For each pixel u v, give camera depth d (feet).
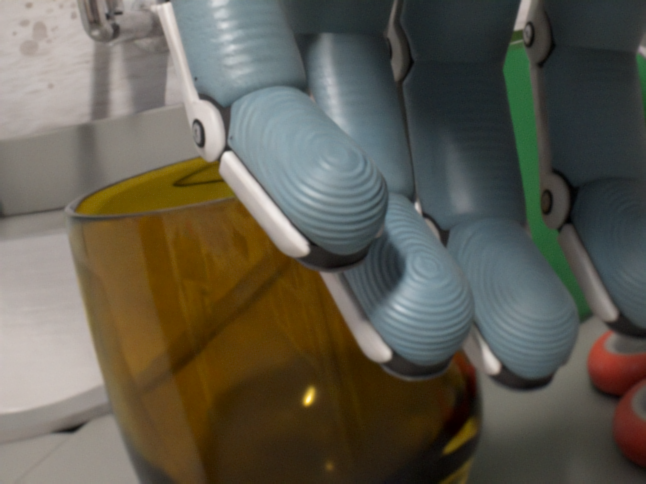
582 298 0.930
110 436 0.908
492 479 0.664
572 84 0.431
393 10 0.445
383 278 0.327
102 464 0.838
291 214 0.291
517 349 0.346
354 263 0.307
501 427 0.750
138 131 2.571
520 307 0.350
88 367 2.146
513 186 0.411
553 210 0.420
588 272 0.383
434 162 0.413
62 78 2.742
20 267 2.203
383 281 0.326
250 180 0.313
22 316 2.204
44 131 2.674
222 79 0.331
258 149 0.310
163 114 2.543
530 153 0.907
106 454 0.862
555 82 0.437
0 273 2.223
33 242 2.189
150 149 2.565
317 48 0.392
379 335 0.326
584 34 0.432
